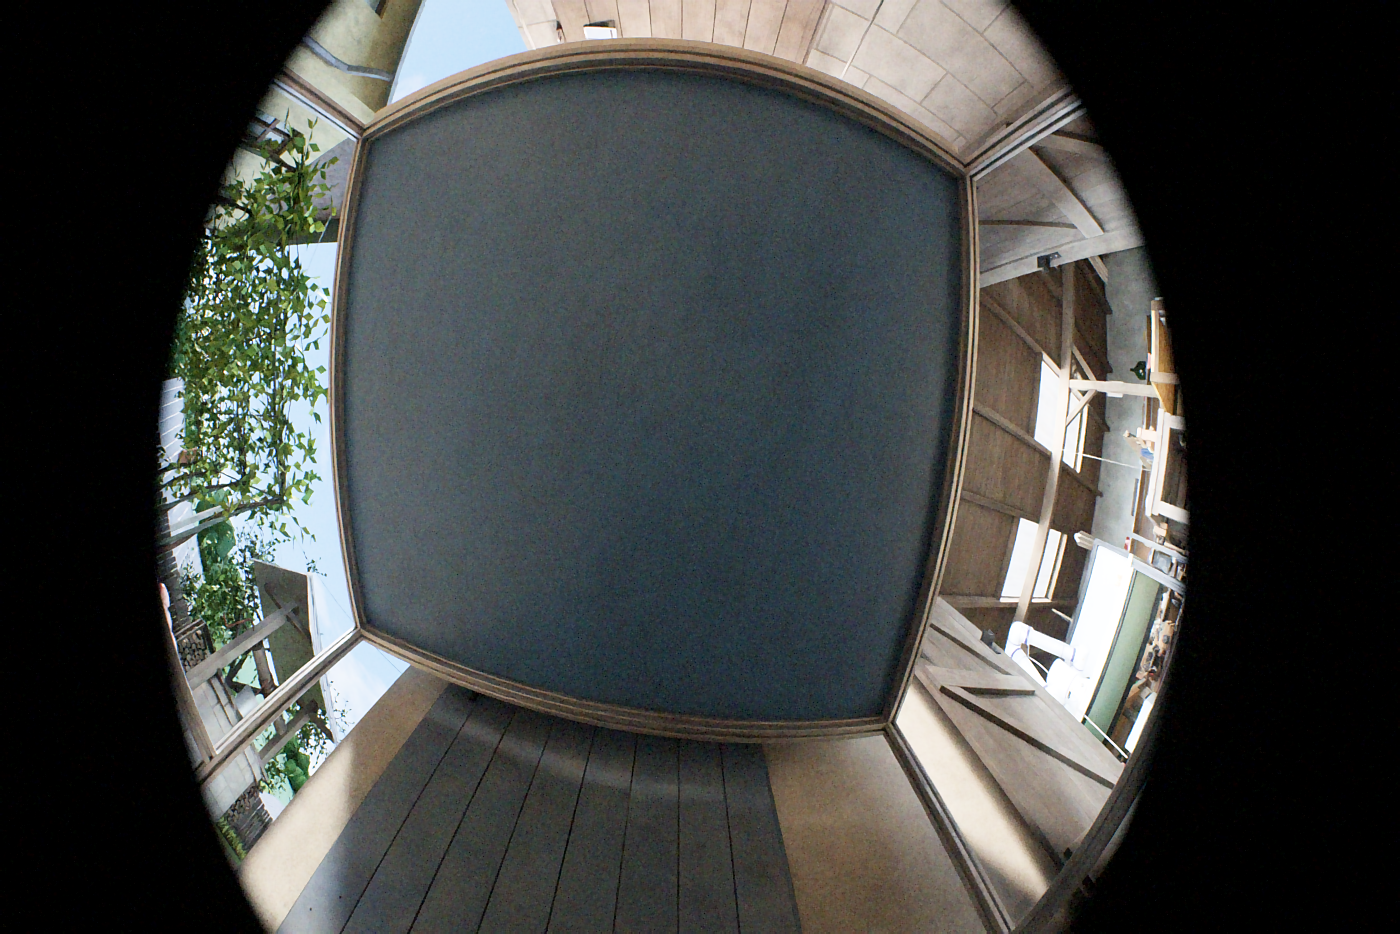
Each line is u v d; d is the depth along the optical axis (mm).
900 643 706
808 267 548
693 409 612
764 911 462
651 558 672
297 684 459
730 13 653
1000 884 373
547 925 397
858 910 449
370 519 677
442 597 711
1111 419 2366
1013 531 2703
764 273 555
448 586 704
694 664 721
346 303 556
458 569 693
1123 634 706
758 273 556
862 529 649
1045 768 504
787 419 610
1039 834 337
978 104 546
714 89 473
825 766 817
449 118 473
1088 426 2533
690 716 743
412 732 655
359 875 306
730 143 501
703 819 646
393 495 662
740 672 723
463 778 591
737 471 633
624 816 628
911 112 769
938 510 630
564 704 716
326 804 379
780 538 657
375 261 541
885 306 553
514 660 737
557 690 749
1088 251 610
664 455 630
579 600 696
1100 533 2721
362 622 729
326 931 191
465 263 554
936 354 565
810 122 478
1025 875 355
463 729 706
